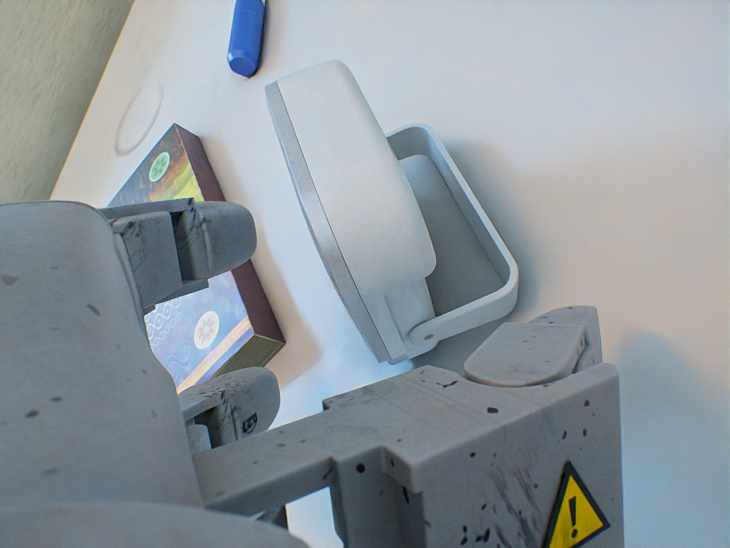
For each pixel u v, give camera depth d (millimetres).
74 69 513
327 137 133
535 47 193
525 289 165
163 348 249
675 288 139
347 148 129
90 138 465
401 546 61
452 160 182
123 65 473
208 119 336
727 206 138
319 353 211
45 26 492
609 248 153
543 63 189
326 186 124
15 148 487
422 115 218
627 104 164
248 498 53
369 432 62
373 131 132
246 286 236
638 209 152
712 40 154
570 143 172
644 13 170
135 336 54
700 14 159
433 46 227
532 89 188
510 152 185
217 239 155
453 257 186
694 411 128
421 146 203
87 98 525
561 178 170
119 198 333
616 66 170
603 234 156
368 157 126
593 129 168
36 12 485
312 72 150
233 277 234
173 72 396
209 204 158
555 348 82
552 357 78
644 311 142
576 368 84
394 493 60
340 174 125
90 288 54
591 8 183
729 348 128
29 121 492
